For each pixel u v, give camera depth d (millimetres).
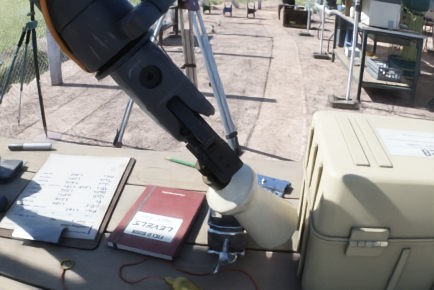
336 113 555
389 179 382
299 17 8803
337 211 403
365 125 506
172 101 343
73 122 3065
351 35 6419
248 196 417
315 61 5308
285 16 8835
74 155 856
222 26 8309
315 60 5371
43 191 710
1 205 644
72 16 298
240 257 575
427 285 443
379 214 398
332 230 413
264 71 4639
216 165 392
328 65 5124
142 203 677
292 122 3137
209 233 556
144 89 327
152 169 821
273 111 3360
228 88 3950
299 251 561
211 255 578
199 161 413
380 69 4071
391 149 445
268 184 756
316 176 438
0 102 2487
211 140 349
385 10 3286
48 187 725
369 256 425
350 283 451
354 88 4144
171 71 331
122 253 572
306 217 521
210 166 394
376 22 3357
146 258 562
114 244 572
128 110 2073
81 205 675
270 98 3686
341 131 493
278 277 534
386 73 3725
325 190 408
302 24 8872
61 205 671
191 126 338
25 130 2903
